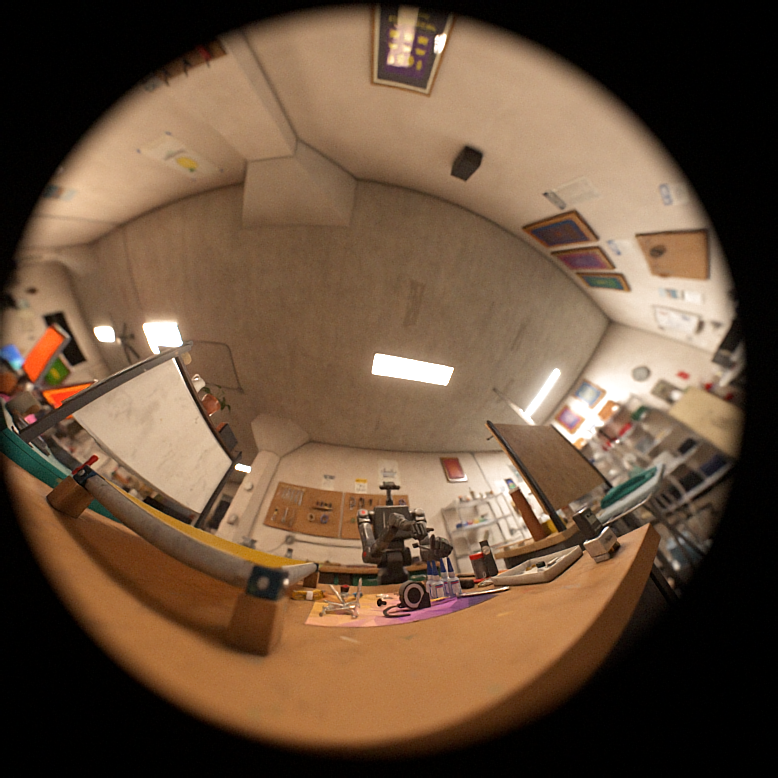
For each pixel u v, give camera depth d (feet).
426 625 0.409
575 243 2.340
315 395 8.019
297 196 3.040
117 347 5.626
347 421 9.023
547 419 9.542
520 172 1.490
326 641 0.293
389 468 9.323
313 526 5.708
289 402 8.296
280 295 5.389
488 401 8.335
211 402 2.310
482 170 1.907
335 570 3.277
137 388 0.946
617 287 2.442
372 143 1.882
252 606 0.276
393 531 2.115
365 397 8.079
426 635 0.321
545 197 1.723
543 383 7.642
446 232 4.170
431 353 6.775
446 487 8.443
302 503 6.521
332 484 7.828
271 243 4.300
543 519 4.602
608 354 5.152
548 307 5.186
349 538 5.588
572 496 1.596
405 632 0.370
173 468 1.376
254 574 0.391
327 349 6.687
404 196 3.580
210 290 4.926
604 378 5.418
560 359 6.658
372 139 1.767
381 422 9.066
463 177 2.151
